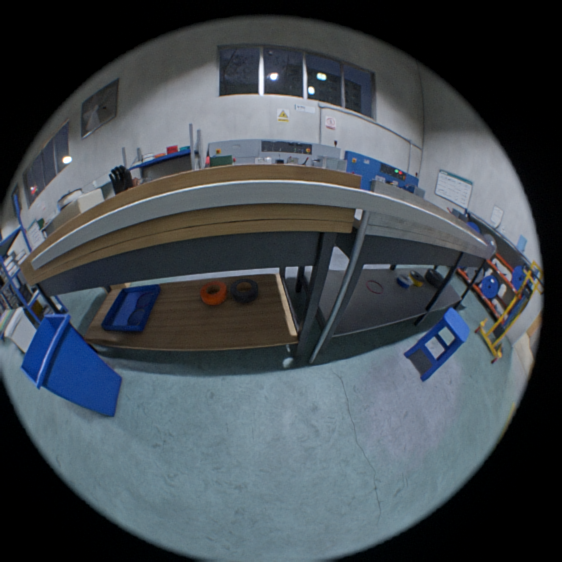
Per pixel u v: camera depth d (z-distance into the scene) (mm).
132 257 446
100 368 595
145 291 1166
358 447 530
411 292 1149
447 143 963
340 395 787
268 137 1950
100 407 478
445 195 1702
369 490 299
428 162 1755
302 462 517
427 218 362
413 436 466
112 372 695
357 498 280
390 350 968
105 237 331
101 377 581
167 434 584
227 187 299
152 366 896
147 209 292
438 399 579
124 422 559
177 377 865
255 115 1649
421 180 2206
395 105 1133
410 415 581
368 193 322
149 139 1554
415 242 527
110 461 309
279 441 616
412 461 338
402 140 1716
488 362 537
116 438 455
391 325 1138
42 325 342
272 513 284
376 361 922
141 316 966
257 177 319
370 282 1247
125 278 493
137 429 554
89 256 349
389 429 561
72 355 403
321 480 421
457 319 580
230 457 541
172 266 499
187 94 1143
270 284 1223
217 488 391
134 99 831
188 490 348
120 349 951
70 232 270
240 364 964
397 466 357
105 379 610
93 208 262
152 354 965
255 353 1024
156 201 286
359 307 1039
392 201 333
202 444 579
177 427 629
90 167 1387
